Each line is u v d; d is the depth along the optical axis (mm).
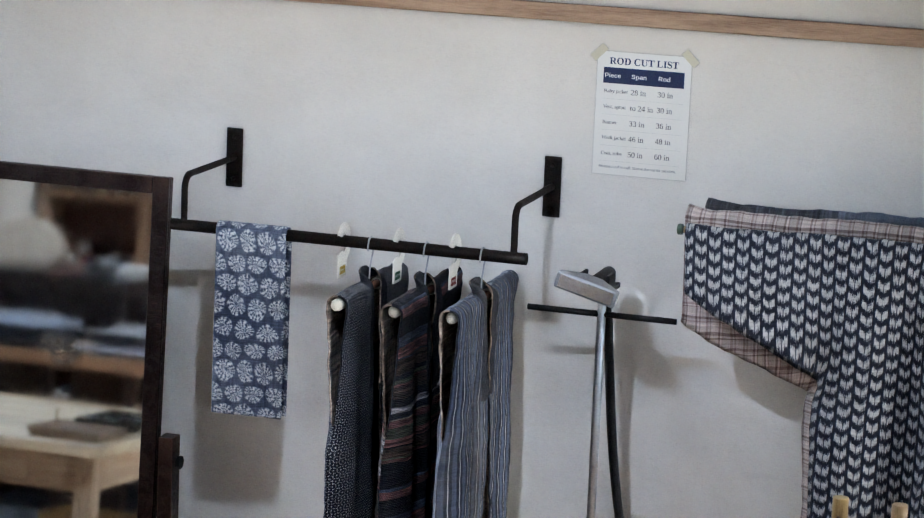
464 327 5736
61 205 6264
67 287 6281
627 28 6033
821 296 5573
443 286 6026
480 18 6132
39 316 6310
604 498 6239
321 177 6314
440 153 6216
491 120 6165
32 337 6321
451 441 5777
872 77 5887
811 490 5663
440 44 6171
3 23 6493
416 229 6265
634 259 6120
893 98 5881
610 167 6098
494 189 6191
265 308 6064
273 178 6351
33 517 6368
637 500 6216
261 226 6044
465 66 6162
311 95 6287
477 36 6141
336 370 5910
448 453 5776
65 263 6276
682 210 6066
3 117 6536
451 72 6174
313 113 6293
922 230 5630
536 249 6186
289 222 6358
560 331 6202
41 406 6332
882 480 5612
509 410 6121
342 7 6227
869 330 5542
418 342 5882
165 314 6226
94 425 6296
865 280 5530
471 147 6191
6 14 6487
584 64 6077
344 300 5799
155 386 6231
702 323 5801
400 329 5751
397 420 5811
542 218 6169
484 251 5897
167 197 6175
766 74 5956
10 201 6302
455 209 6228
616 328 6160
